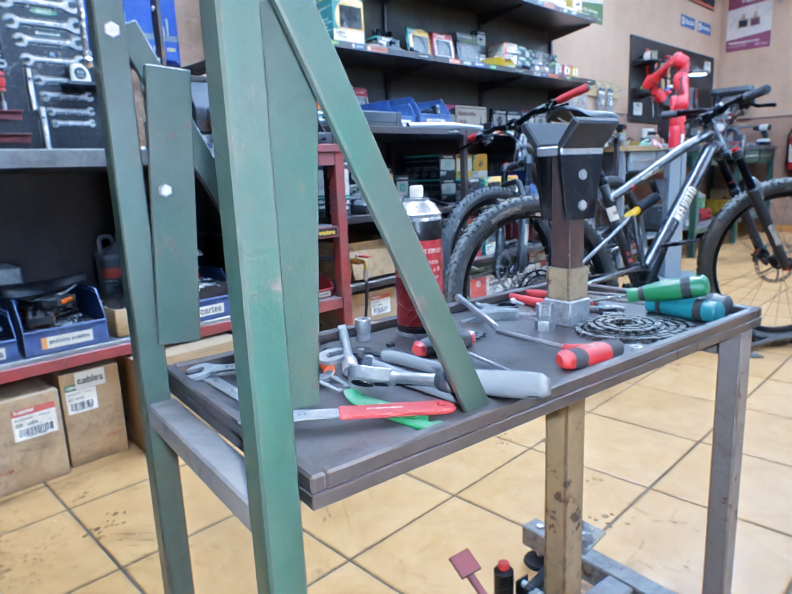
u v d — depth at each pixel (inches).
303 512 56.78
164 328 24.68
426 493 59.20
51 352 64.40
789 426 70.47
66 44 82.48
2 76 76.90
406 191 117.34
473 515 55.10
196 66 68.09
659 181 90.10
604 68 189.31
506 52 143.41
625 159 160.88
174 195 24.21
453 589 45.49
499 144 155.20
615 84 193.91
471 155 129.64
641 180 88.90
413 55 111.12
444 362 19.40
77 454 67.82
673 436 69.20
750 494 56.61
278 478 15.98
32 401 62.97
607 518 53.74
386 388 24.24
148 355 24.70
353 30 101.47
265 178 14.63
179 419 23.20
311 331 17.32
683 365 92.99
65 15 82.21
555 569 35.84
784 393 80.35
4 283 74.02
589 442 68.60
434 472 63.27
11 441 61.94
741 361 32.70
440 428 18.99
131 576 48.64
